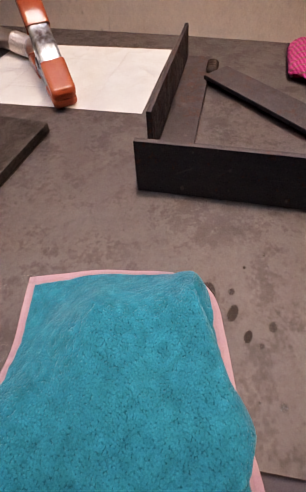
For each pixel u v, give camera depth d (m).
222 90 0.361
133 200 0.243
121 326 0.148
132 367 0.137
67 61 0.434
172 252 0.209
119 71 0.404
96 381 0.133
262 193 0.227
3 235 0.224
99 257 0.208
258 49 0.441
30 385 0.139
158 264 0.203
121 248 0.213
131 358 0.139
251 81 0.350
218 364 0.134
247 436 0.121
